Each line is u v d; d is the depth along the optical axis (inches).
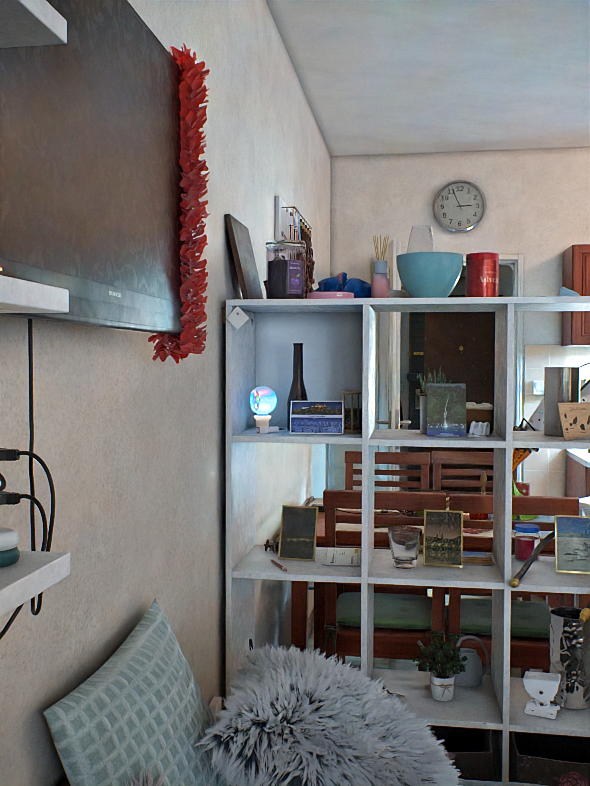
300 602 116.46
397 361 161.65
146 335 63.42
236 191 94.46
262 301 85.53
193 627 77.58
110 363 56.01
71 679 50.05
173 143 54.08
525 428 129.69
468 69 137.28
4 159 32.01
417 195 192.90
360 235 195.29
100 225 41.75
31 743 44.87
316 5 112.85
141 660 52.42
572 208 187.54
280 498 126.98
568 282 180.66
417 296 86.24
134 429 60.89
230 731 49.57
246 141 99.74
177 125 54.94
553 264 188.60
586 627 86.63
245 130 99.11
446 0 111.18
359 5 112.81
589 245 175.31
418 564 90.26
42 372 45.83
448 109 158.95
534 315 189.64
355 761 51.11
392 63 134.62
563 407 83.72
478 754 84.48
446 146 186.10
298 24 119.20
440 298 82.66
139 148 47.49
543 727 82.55
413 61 133.70
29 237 34.12
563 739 94.06
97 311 41.42
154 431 65.55
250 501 96.84
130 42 45.87
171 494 70.25
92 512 53.09
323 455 185.63
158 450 66.60
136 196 47.05
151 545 65.03
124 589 59.06
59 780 48.46
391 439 84.11
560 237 188.16
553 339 189.15
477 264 85.45
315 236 167.88
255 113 105.10
